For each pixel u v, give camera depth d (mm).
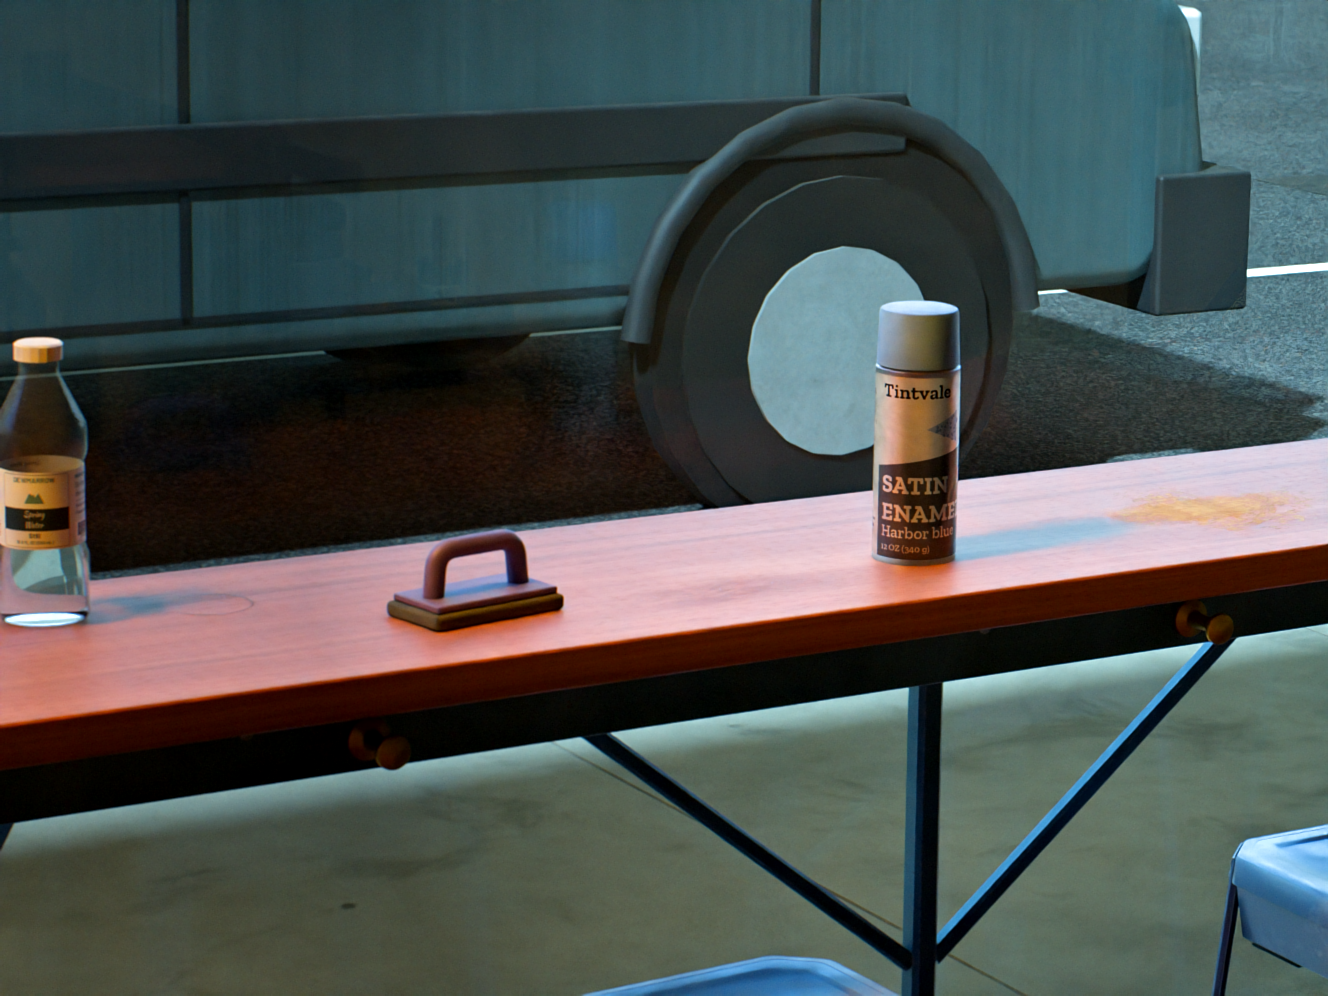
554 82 7358
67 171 6808
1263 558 3206
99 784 2680
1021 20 7967
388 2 7127
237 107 6990
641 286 7520
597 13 7386
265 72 7009
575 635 2862
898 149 7830
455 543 2882
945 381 3090
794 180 7707
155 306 6966
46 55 6763
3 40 6713
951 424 3103
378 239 7202
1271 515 3338
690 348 7619
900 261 7875
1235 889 3436
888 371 3085
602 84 7420
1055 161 8082
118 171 6864
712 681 2962
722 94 7580
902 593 3023
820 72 7704
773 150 7655
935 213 7904
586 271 7473
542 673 2821
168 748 2705
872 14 7751
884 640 2995
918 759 3374
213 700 2670
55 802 2663
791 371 7756
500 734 2860
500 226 7346
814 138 7706
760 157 7642
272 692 2696
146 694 2665
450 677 2776
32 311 6832
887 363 3086
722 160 7573
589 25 7380
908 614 3004
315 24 7050
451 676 2777
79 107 6815
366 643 2816
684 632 2887
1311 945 3356
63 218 6835
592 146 7415
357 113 7130
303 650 2791
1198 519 3312
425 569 2876
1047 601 3082
